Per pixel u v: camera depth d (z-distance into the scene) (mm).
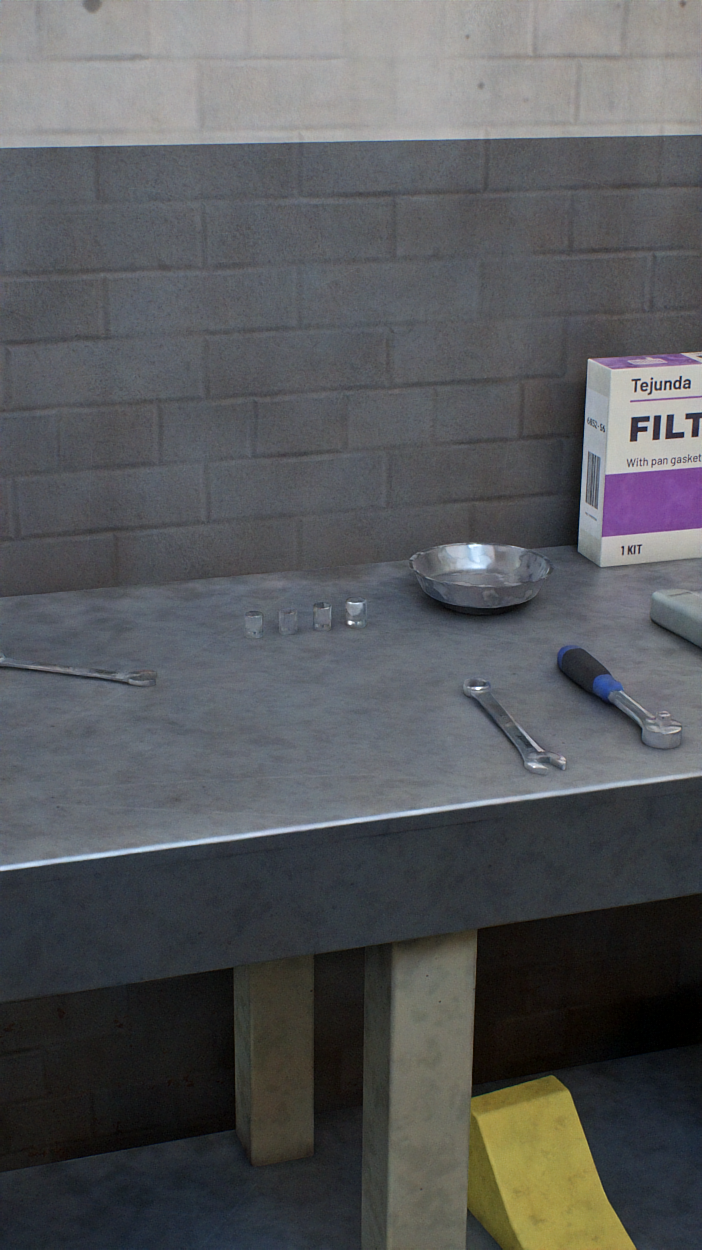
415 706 1630
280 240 1880
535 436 2046
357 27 1834
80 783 1469
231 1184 2075
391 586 1944
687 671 1718
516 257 1968
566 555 2053
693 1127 2186
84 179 1798
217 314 1885
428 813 1433
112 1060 2139
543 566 1901
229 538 1971
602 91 1937
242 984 2056
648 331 2047
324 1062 2235
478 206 1936
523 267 1975
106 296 1843
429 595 1867
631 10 1918
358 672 1707
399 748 1542
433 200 1918
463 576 1930
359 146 1874
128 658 1734
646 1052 2391
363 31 1837
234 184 1847
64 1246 1972
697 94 1972
